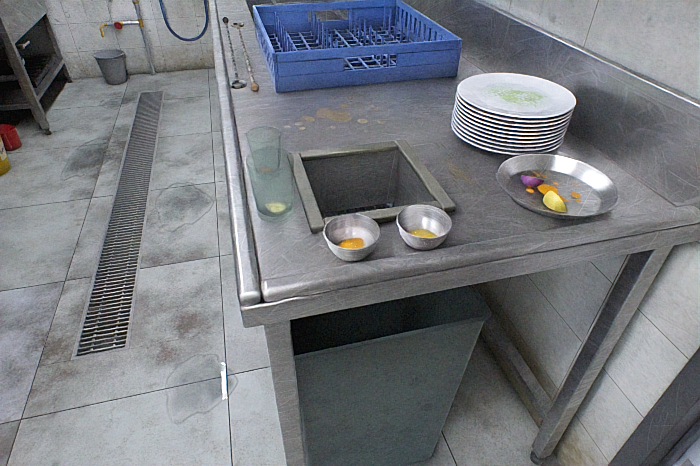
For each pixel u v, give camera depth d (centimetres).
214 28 153.1
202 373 148.3
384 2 155.6
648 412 92.6
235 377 147.2
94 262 189.8
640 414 95.4
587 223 69.6
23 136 278.5
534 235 67.0
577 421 116.1
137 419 135.8
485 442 130.9
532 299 127.3
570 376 104.3
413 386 97.6
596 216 74.5
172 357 153.1
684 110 72.9
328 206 96.1
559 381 120.9
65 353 154.1
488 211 75.5
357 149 89.4
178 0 340.9
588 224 69.2
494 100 90.6
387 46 114.9
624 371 97.9
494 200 78.0
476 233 70.8
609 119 87.9
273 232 70.7
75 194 229.3
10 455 127.3
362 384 91.6
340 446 107.1
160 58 361.6
